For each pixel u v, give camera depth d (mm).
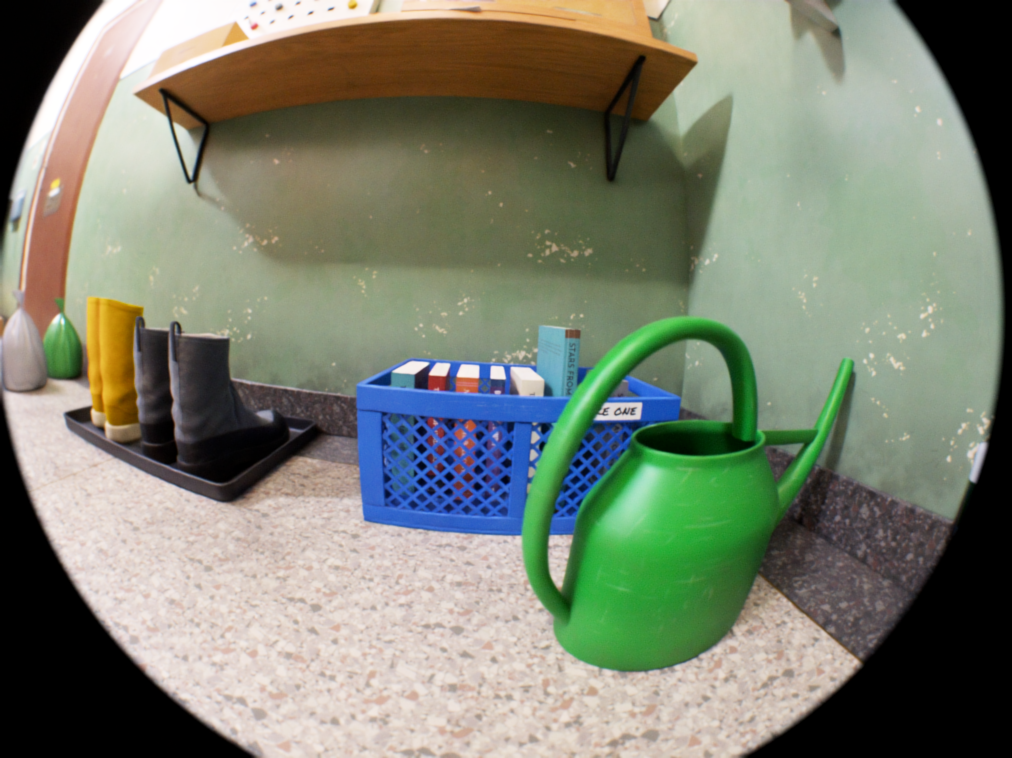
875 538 189
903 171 201
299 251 723
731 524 178
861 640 91
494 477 410
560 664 191
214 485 341
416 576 307
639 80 613
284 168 721
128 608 104
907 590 102
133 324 417
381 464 404
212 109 637
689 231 772
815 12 222
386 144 737
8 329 251
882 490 212
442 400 405
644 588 178
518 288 751
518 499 407
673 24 703
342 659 171
